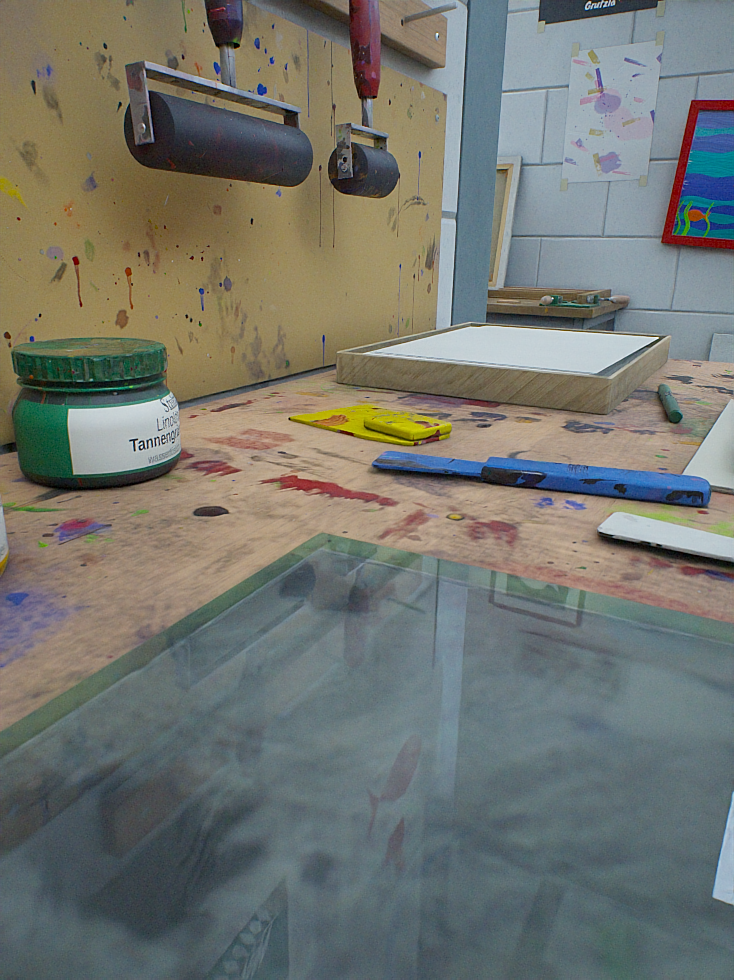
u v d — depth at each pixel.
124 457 0.379
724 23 2.351
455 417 0.560
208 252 0.580
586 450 0.475
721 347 2.575
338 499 0.375
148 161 0.443
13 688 0.213
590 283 2.751
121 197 0.497
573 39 2.563
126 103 0.489
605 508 0.370
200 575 0.287
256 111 0.602
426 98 0.859
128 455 0.380
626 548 0.321
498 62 1.040
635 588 0.283
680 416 0.551
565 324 2.281
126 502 0.365
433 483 0.403
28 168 0.435
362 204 0.772
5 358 0.442
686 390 0.682
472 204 1.045
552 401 0.592
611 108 2.562
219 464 0.430
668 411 0.561
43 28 0.430
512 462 0.406
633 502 0.379
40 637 0.241
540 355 0.687
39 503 0.362
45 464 0.375
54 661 0.227
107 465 0.376
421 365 0.639
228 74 0.481
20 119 0.426
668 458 0.460
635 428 0.535
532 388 0.597
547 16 2.581
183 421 0.531
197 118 0.444
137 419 0.379
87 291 0.485
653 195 2.573
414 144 0.852
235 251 0.608
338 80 0.697
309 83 0.658
